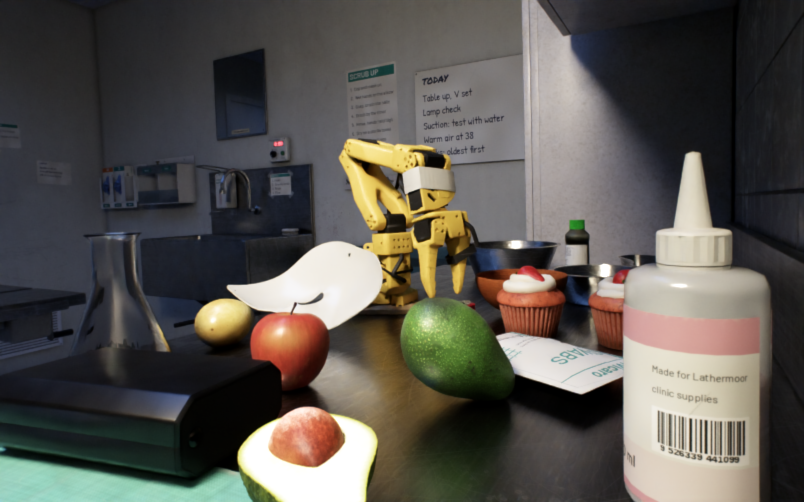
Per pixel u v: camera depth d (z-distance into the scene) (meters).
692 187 0.235
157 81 3.338
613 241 1.136
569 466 0.282
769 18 0.596
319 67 2.693
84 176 3.574
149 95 3.387
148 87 3.387
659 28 1.065
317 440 0.230
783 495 0.250
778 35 0.539
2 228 3.148
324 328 0.421
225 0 2.995
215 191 3.104
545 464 0.285
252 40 2.911
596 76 1.131
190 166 3.182
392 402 0.384
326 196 2.723
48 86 3.374
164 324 3.461
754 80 0.713
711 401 0.215
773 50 0.570
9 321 1.493
